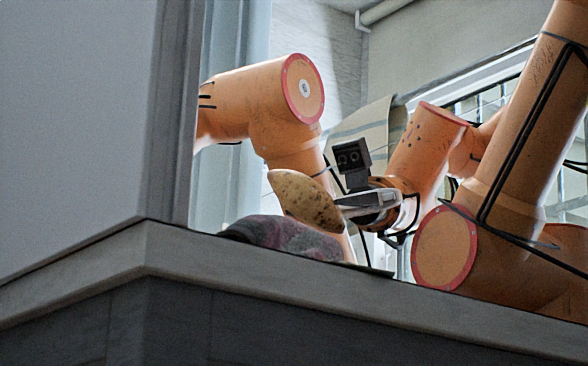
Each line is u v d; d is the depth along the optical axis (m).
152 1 0.710
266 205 3.160
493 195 1.312
